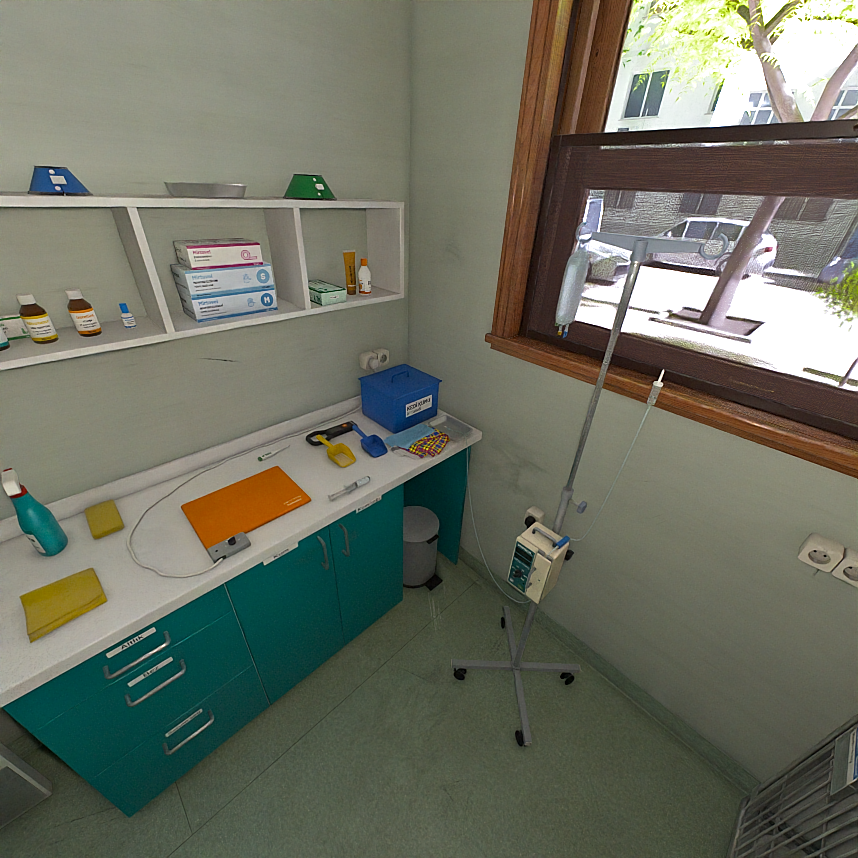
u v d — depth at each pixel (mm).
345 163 1340
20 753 1381
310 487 1328
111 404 1152
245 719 1395
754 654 1203
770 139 853
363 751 1443
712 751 1431
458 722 1534
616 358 1255
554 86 1091
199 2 944
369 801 1327
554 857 1233
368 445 1553
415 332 1824
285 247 1202
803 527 1002
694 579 1259
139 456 1262
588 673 1711
